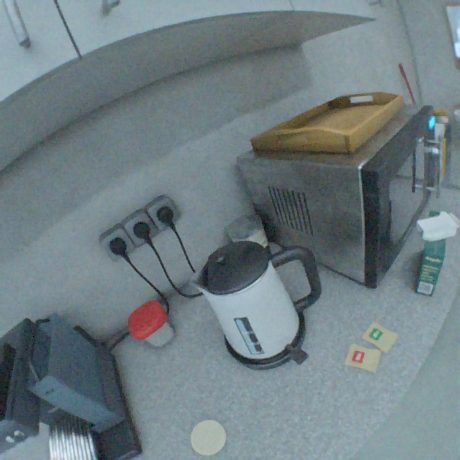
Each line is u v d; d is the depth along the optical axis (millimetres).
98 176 506
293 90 721
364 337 358
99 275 572
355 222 375
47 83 184
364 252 395
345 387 305
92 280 564
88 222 523
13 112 188
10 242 428
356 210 359
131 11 179
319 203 432
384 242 366
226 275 338
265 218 654
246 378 396
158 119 538
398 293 392
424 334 298
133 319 538
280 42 555
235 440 299
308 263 357
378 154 319
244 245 383
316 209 449
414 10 938
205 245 717
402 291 390
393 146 321
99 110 460
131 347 570
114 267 588
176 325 585
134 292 638
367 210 337
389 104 414
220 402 371
